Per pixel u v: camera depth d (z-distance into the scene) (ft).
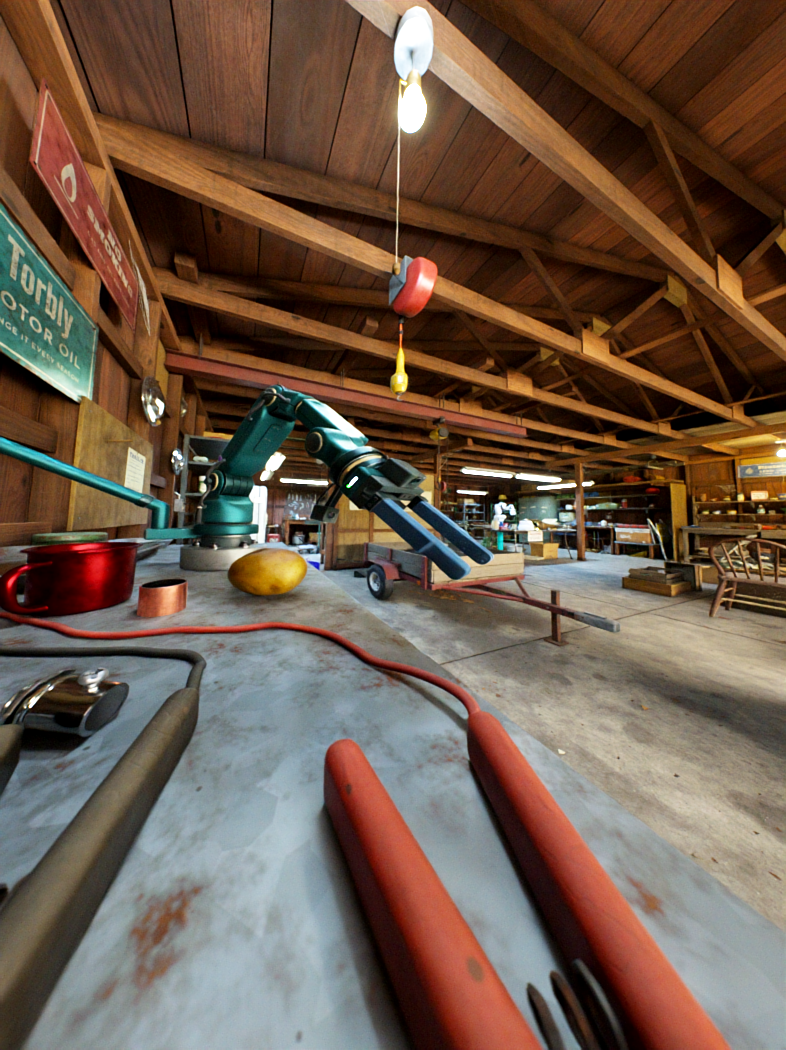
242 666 0.564
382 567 8.231
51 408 2.650
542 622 6.613
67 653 0.589
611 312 10.509
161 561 1.754
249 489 1.740
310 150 3.658
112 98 2.864
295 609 0.907
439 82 3.291
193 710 0.376
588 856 0.207
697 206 6.213
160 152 3.142
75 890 0.190
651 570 10.487
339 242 4.004
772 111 4.500
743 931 0.210
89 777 0.323
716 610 7.705
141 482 4.290
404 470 0.812
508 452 16.794
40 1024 0.168
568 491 24.093
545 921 0.214
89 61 2.616
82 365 2.703
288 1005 0.175
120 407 4.243
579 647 5.357
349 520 12.972
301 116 3.315
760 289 8.690
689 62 3.632
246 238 4.637
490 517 32.119
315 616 0.847
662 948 0.201
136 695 0.469
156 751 0.296
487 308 5.193
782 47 3.695
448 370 7.337
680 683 4.225
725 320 9.782
